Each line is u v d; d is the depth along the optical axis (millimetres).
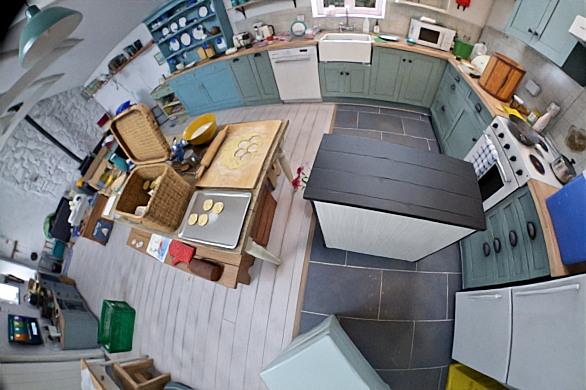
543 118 660
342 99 2151
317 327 1019
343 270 1356
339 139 808
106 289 1242
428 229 725
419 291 1255
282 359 607
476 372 813
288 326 1197
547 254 480
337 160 754
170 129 2433
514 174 729
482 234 1024
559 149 631
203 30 1362
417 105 1959
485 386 619
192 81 1840
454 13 1025
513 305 600
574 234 354
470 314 936
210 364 1041
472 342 824
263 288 1317
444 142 1636
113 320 867
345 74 1749
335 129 1987
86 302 1115
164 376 870
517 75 648
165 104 2333
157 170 690
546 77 561
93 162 1273
